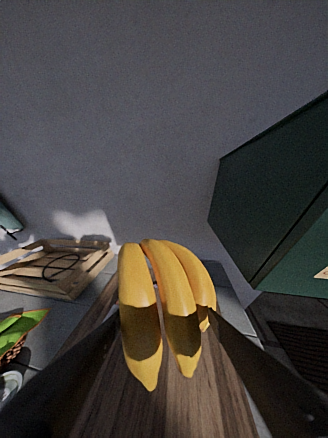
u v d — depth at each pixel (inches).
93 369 2.51
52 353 10.93
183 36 8.91
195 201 16.56
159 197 17.14
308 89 9.36
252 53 8.83
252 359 2.42
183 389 8.64
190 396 8.34
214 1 7.91
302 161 4.13
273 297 38.10
